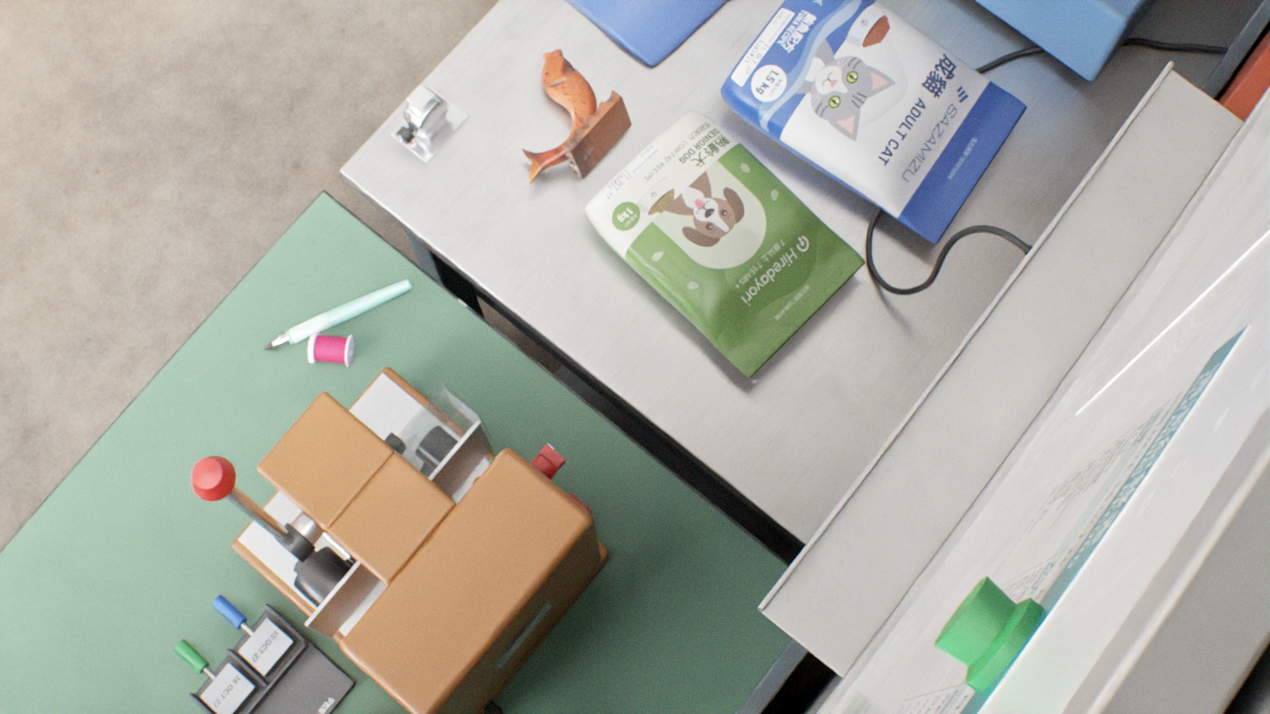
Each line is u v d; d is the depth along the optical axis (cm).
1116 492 37.7
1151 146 91.2
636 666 143.2
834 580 83.3
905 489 84.8
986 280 154.7
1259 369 30.7
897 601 82.9
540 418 150.8
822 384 151.5
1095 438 52.4
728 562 146.1
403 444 132.7
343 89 251.2
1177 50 162.8
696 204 150.6
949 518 84.3
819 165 154.9
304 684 142.1
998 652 34.6
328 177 246.2
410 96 154.0
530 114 161.0
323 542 141.3
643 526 147.3
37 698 142.6
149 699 142.5
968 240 156.1
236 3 256.7
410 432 144.5
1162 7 164.5
